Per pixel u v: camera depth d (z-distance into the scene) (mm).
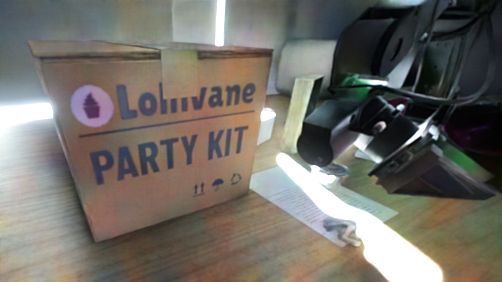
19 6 755
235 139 391
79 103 259
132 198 356
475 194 294
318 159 349
